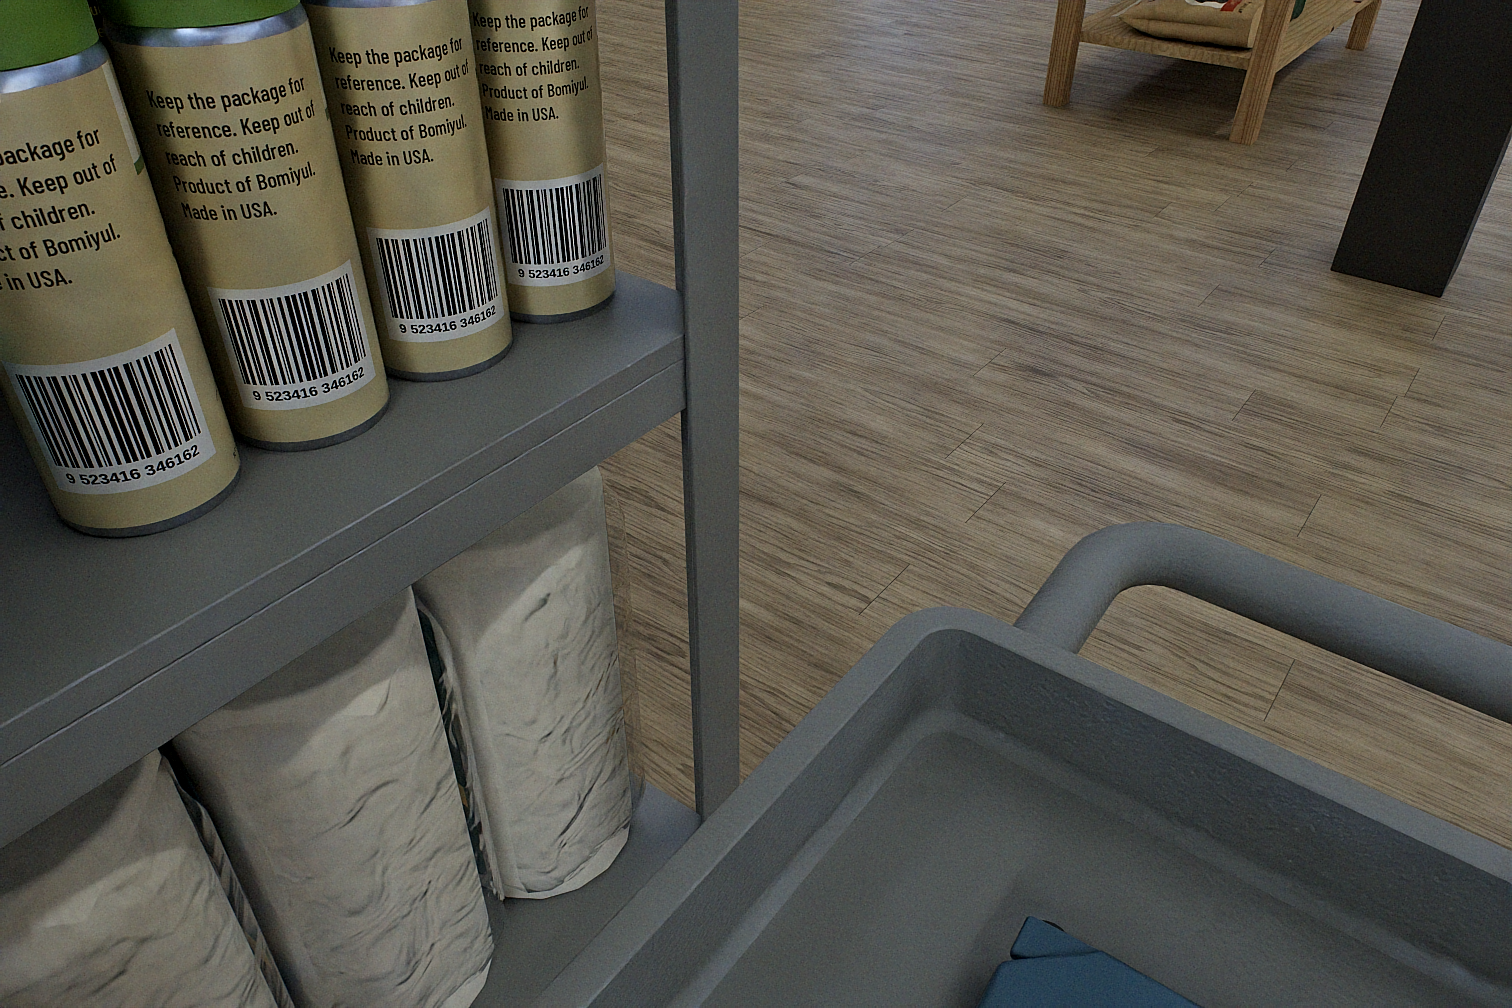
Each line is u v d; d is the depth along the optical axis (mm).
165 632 324
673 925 300
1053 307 2529
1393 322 2488
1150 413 2158
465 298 427
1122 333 2429
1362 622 398
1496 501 1934
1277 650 1623
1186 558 428
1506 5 2264
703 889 308
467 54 390
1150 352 2360
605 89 3874
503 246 465
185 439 353
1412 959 336
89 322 317
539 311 479
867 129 3552
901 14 4842
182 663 333
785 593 1713
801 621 1661
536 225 456
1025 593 1720
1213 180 3212
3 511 370
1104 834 372
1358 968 334
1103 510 1898
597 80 445
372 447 404
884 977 330
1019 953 297
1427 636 389
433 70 378
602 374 449
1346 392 2233
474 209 414
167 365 340
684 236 450
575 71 430
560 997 276
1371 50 4438
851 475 1974
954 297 2565
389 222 401
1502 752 1470
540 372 449
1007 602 1702
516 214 453
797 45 4392
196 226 349
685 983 322
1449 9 2323
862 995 325
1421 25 2365
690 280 463
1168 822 373
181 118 329
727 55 429
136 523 355
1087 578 418
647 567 1760
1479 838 318
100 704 315
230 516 369
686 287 463
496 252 435
